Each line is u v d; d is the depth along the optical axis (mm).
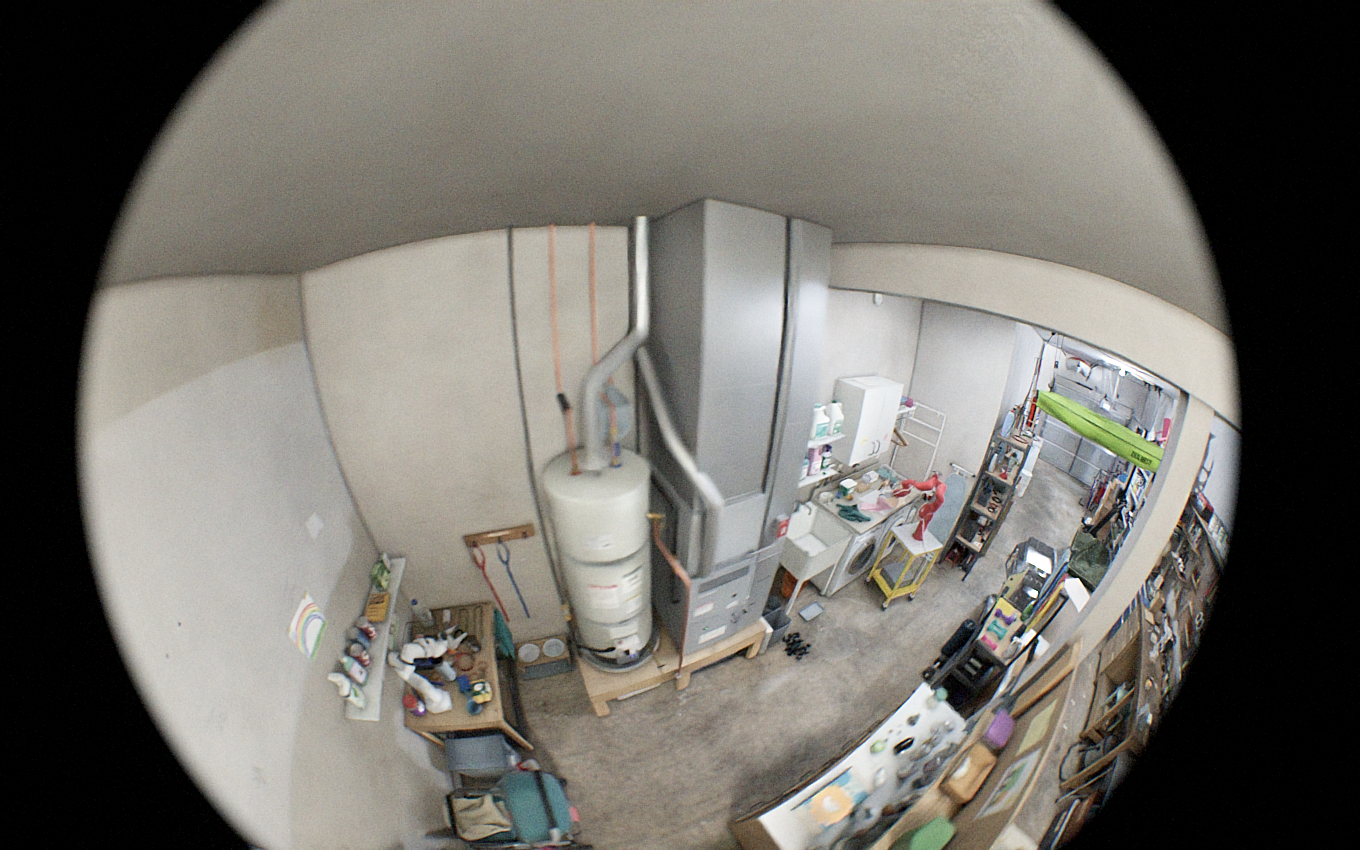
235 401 532
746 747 1603
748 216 1101
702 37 218
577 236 1474
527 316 1535
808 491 3019
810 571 2465
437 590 1850
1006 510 2605
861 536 2606
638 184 877
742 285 1205
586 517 1374
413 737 1027
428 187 613
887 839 295
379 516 1525
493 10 125
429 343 1373
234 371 519
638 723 1832
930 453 3091
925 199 591
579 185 852
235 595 364
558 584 1499
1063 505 3244
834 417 2491
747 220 1106
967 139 251
